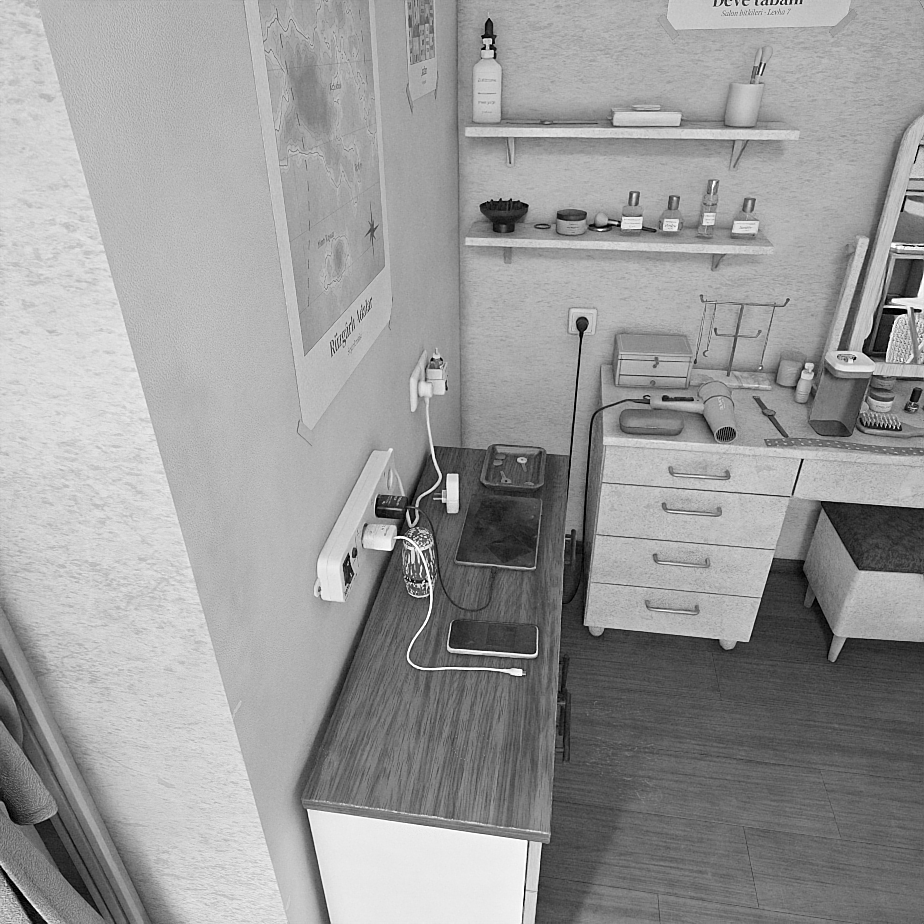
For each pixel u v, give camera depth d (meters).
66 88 0.464
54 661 0.780
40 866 0.743
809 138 1.826
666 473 1.868
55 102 0.463
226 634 0.756
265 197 0.772
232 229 0.703
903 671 2.141
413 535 1.276
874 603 2.005
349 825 1.027
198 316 0.650
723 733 1.958
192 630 0.718
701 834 1.713
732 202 1.933
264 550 0.840
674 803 1.782
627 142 1.895
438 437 1.991
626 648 2.229
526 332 2.219
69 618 0.737
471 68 1.860
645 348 2.039
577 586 2.289
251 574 0.808
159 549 0.664
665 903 1.579
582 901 1.584
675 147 1.884
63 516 0.661
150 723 0.814
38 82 0.458
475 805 0.981
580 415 2.342
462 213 2.058
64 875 1.642
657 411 1.834
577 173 1.954
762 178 1.891
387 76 1.211
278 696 0.919
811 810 1.764
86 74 0.481
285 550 0.906
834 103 1.778
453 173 1.917
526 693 1.145
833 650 2.152
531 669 1.188
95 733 0.842
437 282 1.804
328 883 1.124
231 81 0.679
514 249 2.090
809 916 1.554
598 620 2.174
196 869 0.980
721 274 2.037
